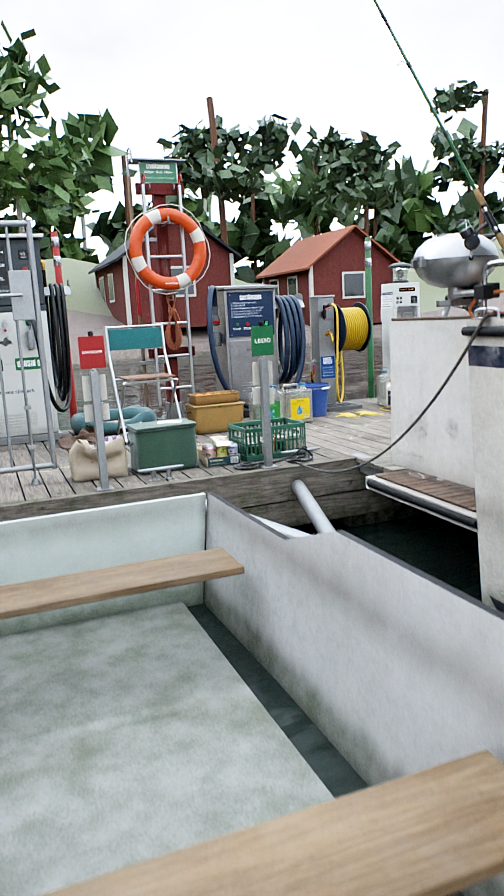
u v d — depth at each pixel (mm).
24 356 5247
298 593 2385
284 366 6049
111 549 3089
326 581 2197
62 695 2477
